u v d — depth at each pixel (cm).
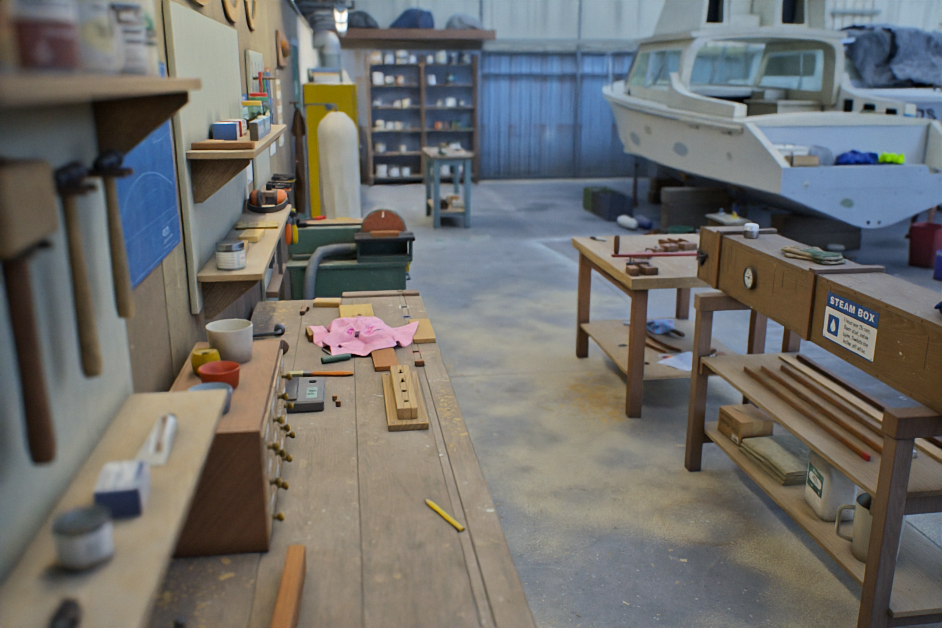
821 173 761.1
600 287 750.3
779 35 960.2
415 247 927.5
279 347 212.9
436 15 1461.9
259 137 251.5
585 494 376.6
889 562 254.7
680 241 526.1
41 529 105.8
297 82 780.6
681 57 978.5
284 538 173.8
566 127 1544.7
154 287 182.4
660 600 300.1
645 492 378.4
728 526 349.7
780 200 829.9
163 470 121.8
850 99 994.0
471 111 1486.2
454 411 240.2
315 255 479.7
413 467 205.6
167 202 196.6
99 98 135.4
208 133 248.8
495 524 179.3
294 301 358.7
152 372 177.5
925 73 1121.1
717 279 385.5
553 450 421.1
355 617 148.3
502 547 170.5
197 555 166.6
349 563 164.9
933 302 265.6
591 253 505.7
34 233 89.3
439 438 222.2
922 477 266.2
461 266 833.8
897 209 782.0
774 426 395.3
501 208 1207.0
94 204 134.5
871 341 273.5
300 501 189.0
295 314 338.9
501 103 1512.7
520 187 1440.5
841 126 825.9
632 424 452.9
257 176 380.3
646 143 1058.2
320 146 610.1
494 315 661.2
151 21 129.0
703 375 385.3
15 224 84.3
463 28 1418.0
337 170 609.9
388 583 158.3
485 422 455.4
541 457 413.3
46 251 112.4
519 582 158.7
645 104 1031.8
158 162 188.9
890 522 250.8
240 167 220.7
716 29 946.0
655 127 1010.3
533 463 406.9
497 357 561.6
